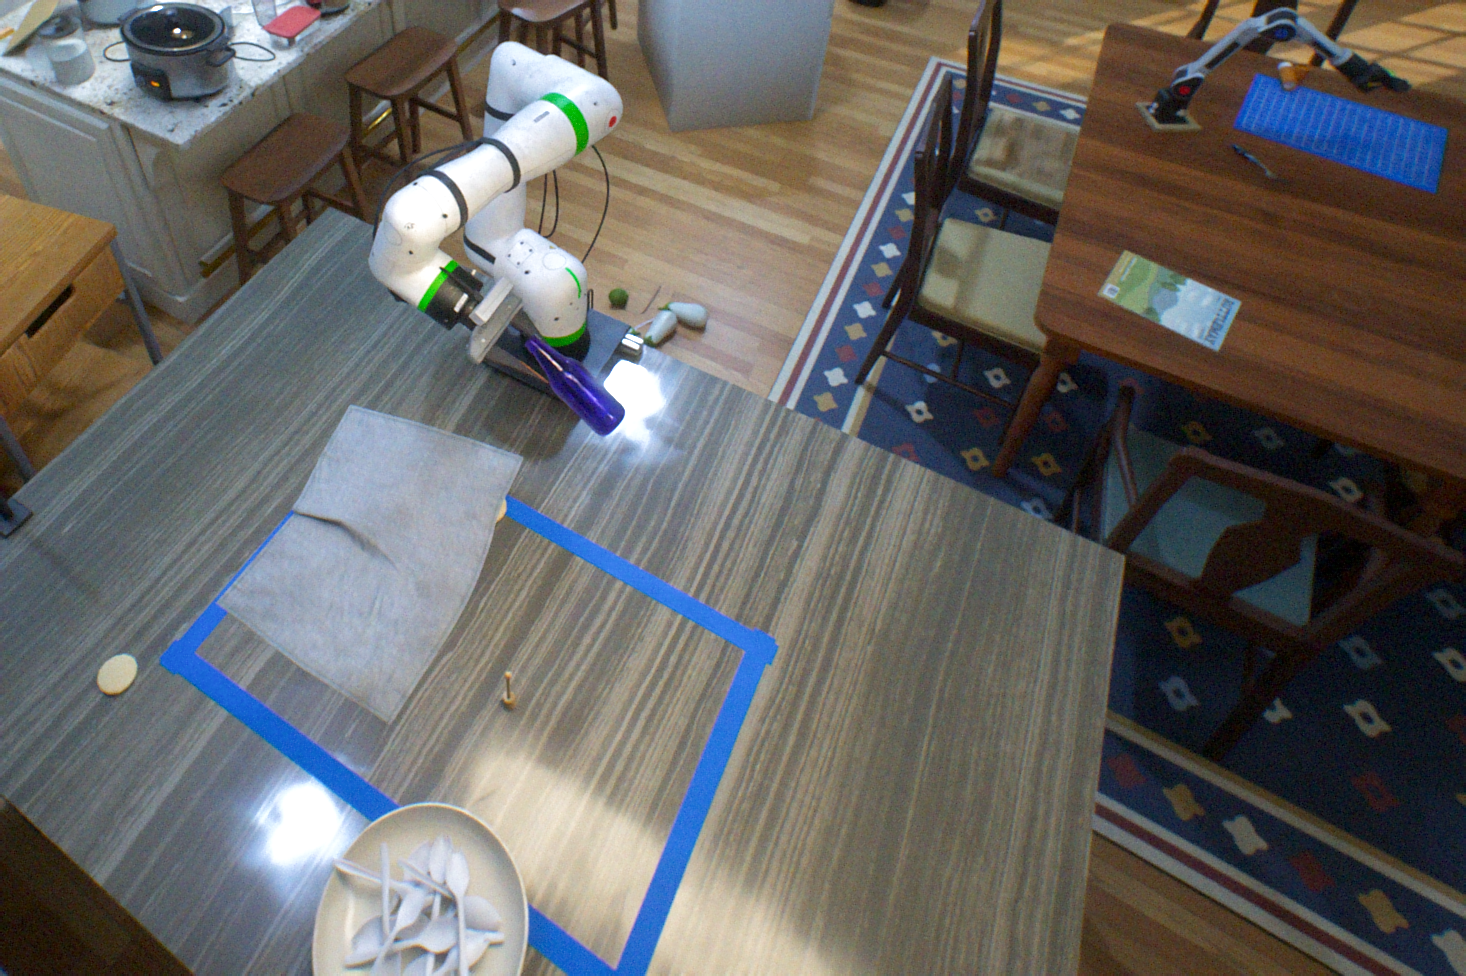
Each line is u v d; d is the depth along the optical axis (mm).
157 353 2693
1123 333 2370
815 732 1577
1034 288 2877
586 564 1801
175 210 3220
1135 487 2158
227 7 3167
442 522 1870
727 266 3619
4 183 4057
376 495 1917
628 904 1410
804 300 3483
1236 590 2091
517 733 1584
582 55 4568
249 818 1501
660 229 3776
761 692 1625
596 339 2162
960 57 4632
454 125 4300
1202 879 2176
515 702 1618
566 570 1793
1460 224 2639
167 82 2845
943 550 1808
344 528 1854
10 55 3125
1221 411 3088
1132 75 3190
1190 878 2177
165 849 1474
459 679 1650
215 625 1727
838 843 1462
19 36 3126
